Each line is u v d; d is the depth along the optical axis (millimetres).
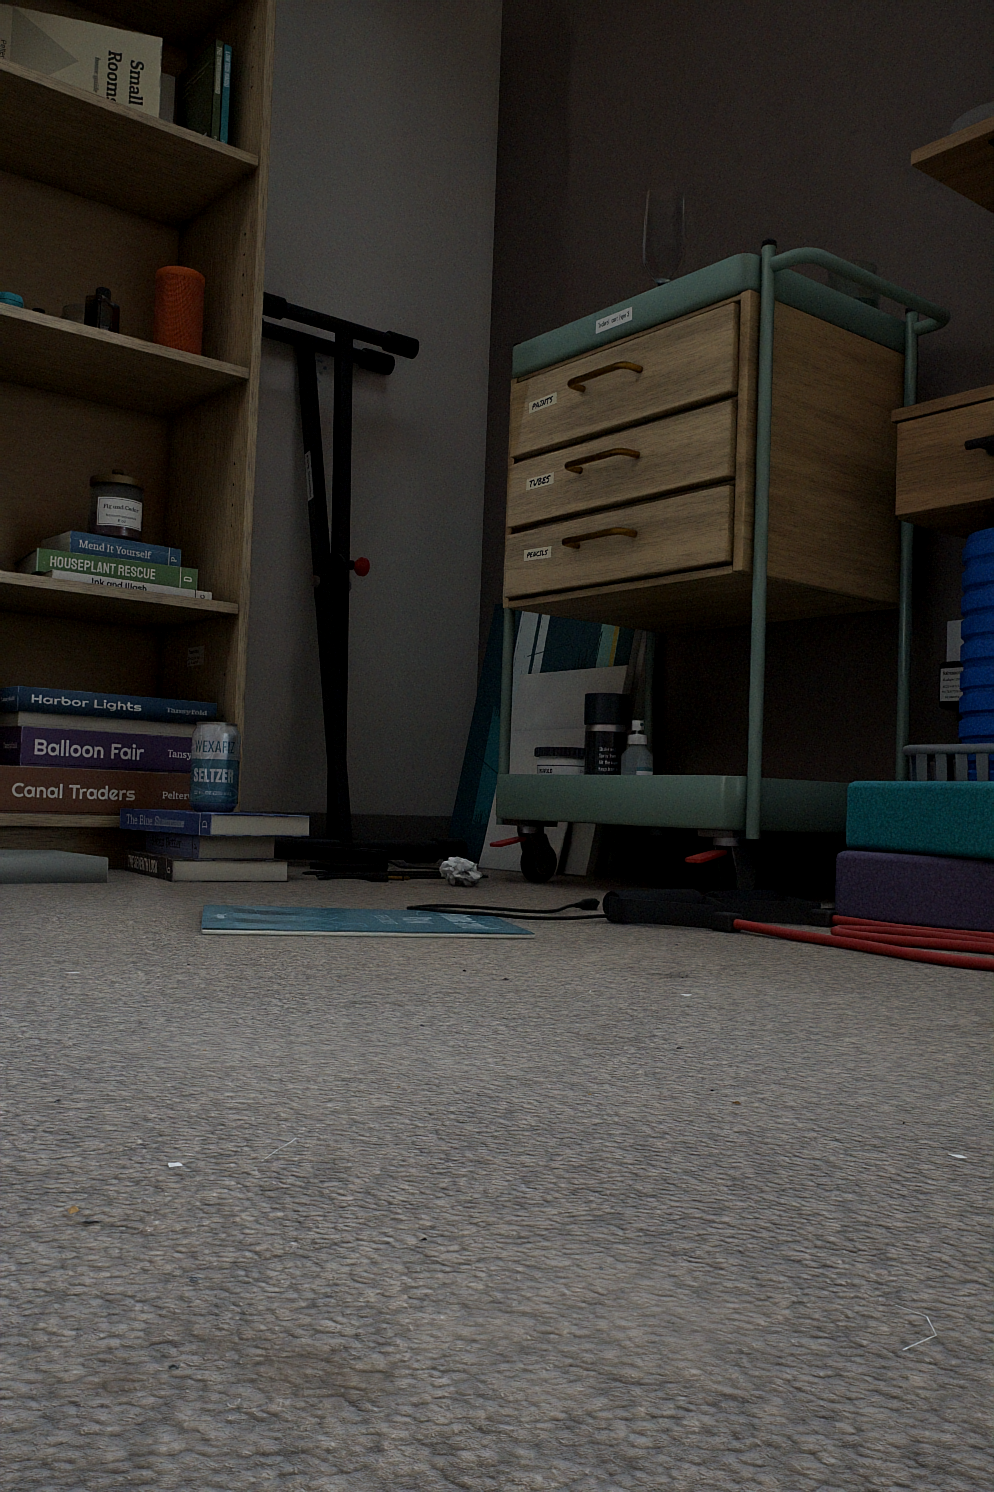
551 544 1781
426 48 2527
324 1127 431
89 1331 262
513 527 1861
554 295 2462
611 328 1712
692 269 2174
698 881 2040
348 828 2123
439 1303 283
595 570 1707
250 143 1972
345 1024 629
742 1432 229
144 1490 203
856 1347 268
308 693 2344
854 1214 358
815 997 783
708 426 1560
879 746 1828
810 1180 390
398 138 2483
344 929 1041
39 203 2022
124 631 2101
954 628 1739
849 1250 328
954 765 1733
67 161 1951
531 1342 265
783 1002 757
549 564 1782
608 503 1696
